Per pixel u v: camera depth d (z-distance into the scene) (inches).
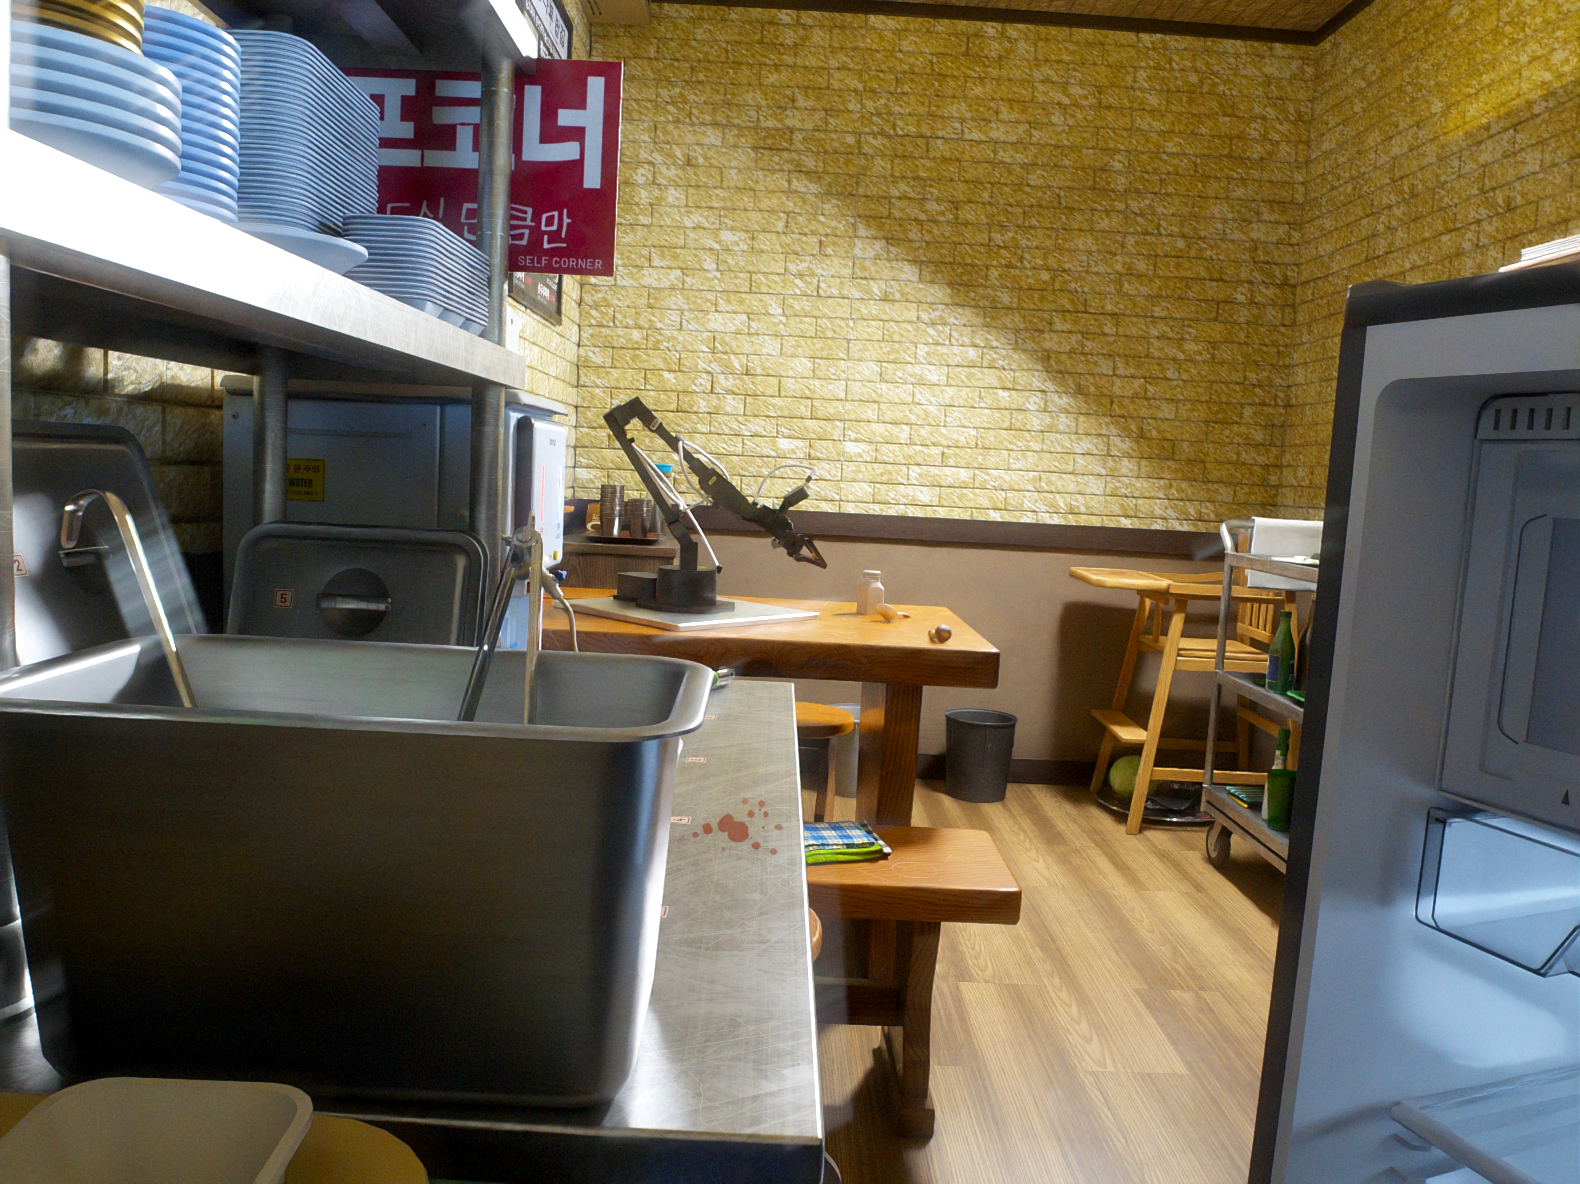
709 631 85.00
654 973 21.15
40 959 15.63
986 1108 74.41
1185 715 156.10
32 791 15.14
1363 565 29.15
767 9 145.18
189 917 15.50
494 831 15.37
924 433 151.51
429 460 51.94
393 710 20.44
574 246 49.88
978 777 145.41
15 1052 16.95
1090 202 148.25
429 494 52.12
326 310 28.10
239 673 20.32
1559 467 27.83
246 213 37.08
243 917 15.52
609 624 85.87
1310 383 145.15
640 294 149.16
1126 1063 81.14
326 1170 13.67
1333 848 30.03
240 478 51.96
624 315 149.46
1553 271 24.20
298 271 26.33
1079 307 149.77
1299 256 149.90
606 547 130.05
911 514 152.72
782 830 30.04
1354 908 30.55
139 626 43.70
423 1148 16.05
